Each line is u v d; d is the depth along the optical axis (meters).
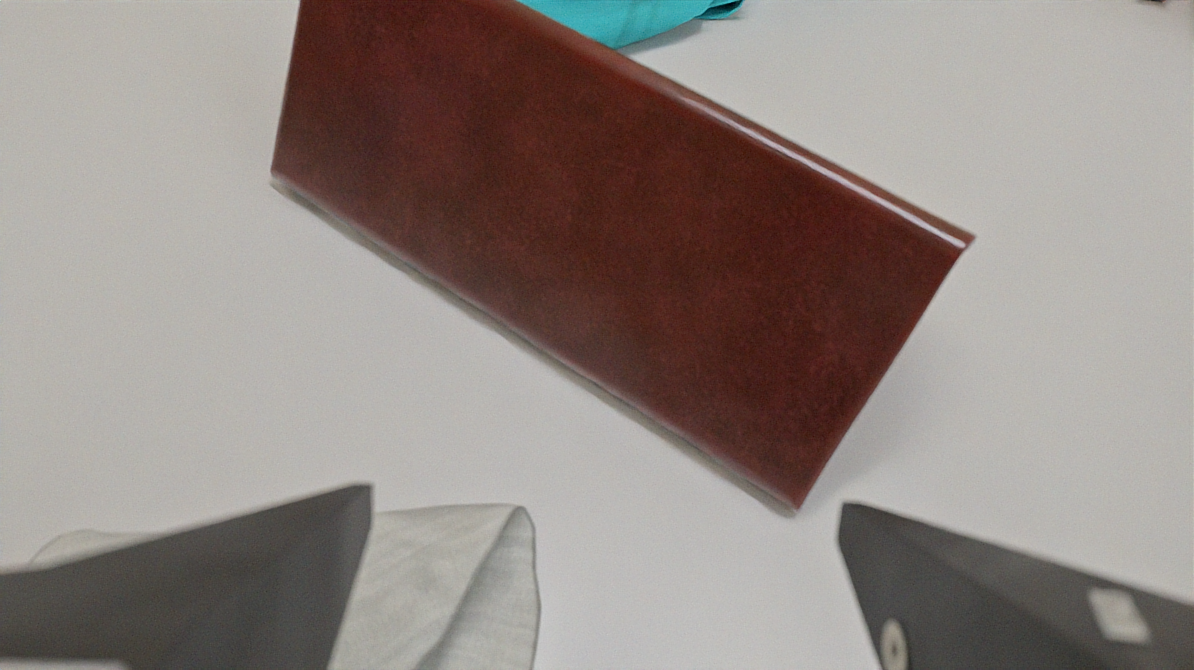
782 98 0.266
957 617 0.079
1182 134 0.268
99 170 0.233
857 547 0.106
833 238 0.164
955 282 0.230
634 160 0.178
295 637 0.080
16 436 0.190
